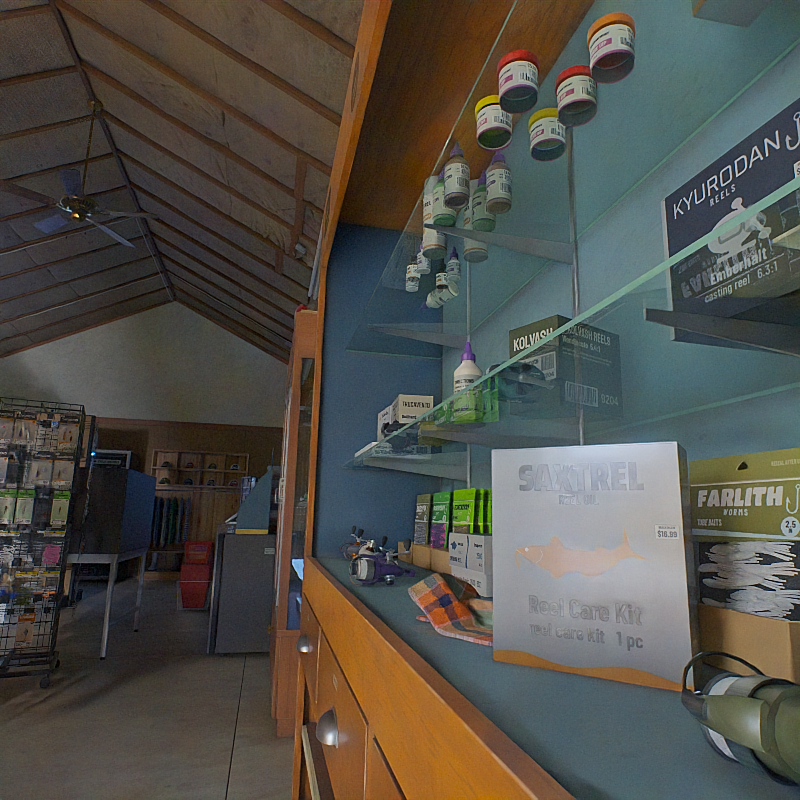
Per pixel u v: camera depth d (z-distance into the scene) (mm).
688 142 842
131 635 4672
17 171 5475
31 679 3402
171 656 4025
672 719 386
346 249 2003
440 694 408
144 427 9254
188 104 4438
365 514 1849
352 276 1990
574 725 370
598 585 496
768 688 295
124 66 4407
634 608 478
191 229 6748
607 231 1037
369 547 1462
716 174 462
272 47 3477
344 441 1877
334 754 861
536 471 545
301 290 6756
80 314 8823
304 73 3539
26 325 8387
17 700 3025
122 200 6594
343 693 815
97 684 3337
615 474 505
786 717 269
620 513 497
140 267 8227
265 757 2392
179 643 4429
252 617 4119
